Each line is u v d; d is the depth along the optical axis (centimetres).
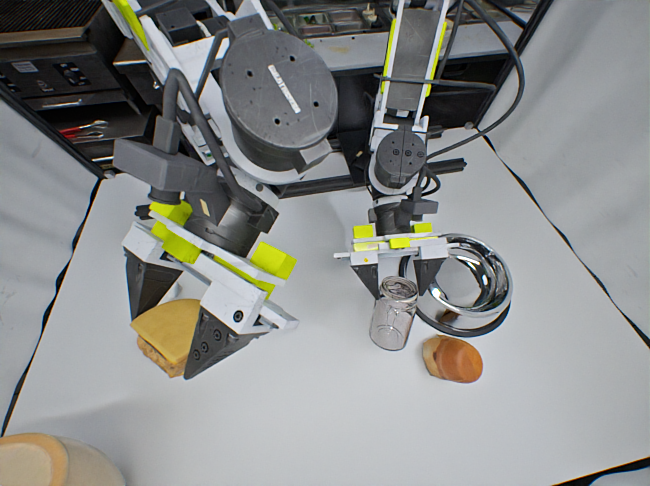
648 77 41.3
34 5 108.6
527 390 43.0
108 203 64.8
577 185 53.8
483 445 39.2
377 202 36.6
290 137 12.0
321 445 39.3
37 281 49.9
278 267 18.0
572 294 51.7
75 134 118.6
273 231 60.1
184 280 53.7
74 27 95.9
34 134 54.3
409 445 39.2
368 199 65.1
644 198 44.1
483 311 45.3
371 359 45.6
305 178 69.1
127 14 18.5
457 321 45.3
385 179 30.7
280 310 16.9
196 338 16.7
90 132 114.2
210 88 14.9
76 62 99.0
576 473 37.5
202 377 44.2
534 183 64.8
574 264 55.2
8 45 90.3
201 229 17.4
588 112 50.5
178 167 11.9
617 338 47.2
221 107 15.1
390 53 32.6
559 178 57.9
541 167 62.4
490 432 40.0
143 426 40.6
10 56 95.8
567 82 52.3
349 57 102.1
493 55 108.3
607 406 41.7
